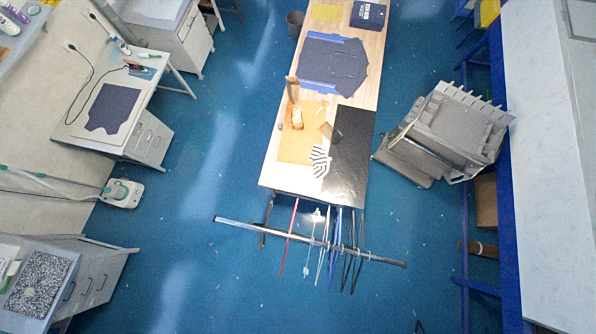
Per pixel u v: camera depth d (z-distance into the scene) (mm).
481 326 2259
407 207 2620
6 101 1699
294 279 2386
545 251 1518
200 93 3089
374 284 2373
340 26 2398
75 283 1749
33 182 1980
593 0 1838
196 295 2338
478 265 2431
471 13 3145
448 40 3383
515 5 2255
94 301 2011
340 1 2510
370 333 2239
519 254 1684
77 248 2077
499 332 2244
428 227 2552
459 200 2646
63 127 2048
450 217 2586
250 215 2588
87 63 2208
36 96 1870
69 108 2102
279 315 2284
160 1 2450
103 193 2458
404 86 3131
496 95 2246
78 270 1789
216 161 2788
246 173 2741
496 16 2478
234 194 2662
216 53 3299
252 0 3627
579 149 1460
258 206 2620
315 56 2261
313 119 2052
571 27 1749
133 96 2122
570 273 1360
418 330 2247
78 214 2450
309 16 2441
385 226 2554
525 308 1564
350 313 2291
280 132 2016
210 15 3242
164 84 3132
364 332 2241
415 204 2631
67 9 1952
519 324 1580
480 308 2307
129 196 2450
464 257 2272
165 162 2782
